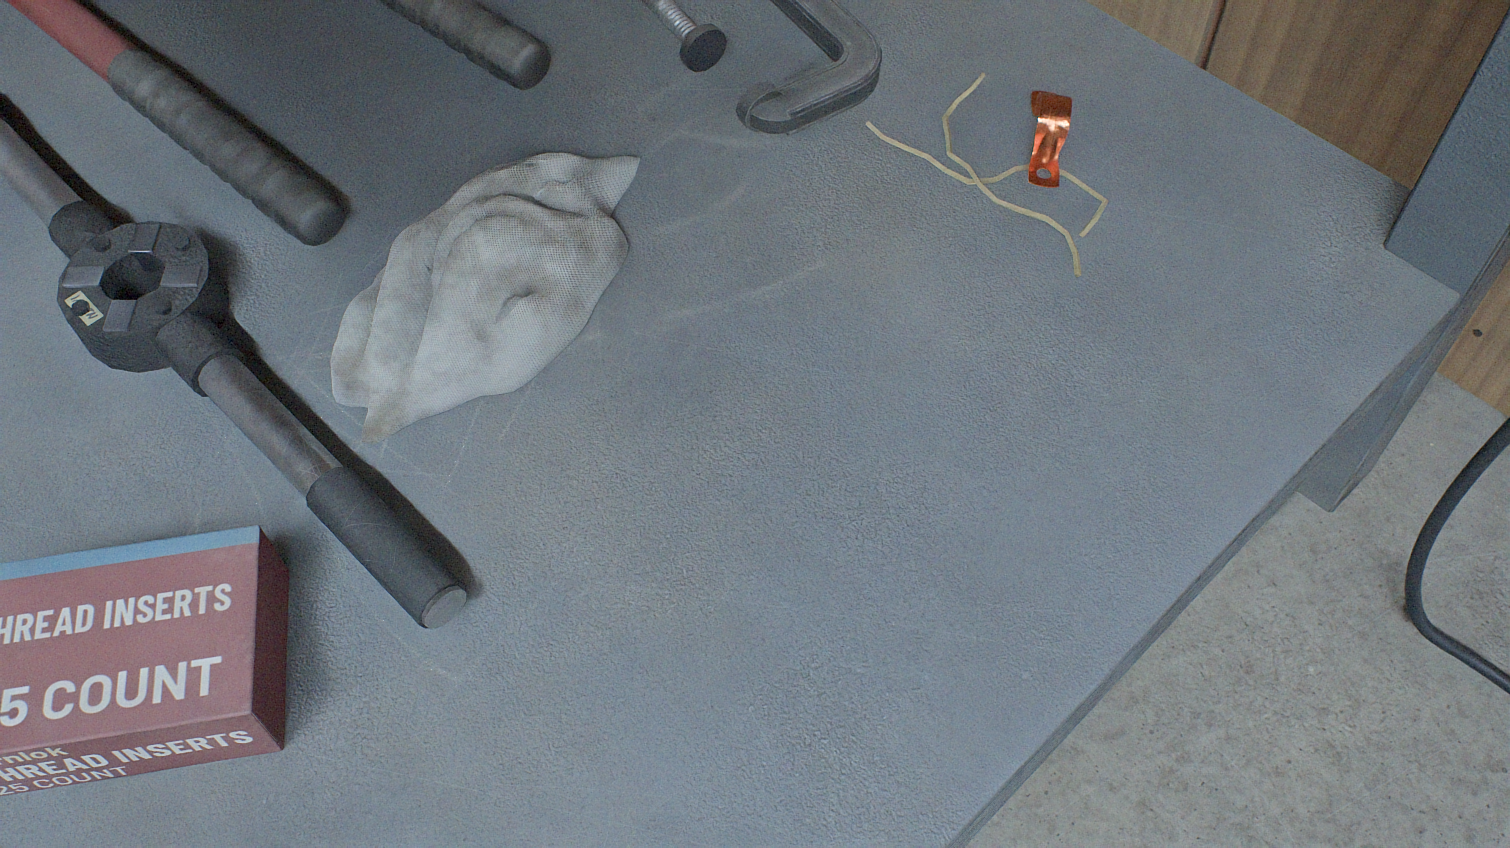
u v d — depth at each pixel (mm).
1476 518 722
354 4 691
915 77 653
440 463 544
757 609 507
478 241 538
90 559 484
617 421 553
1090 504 527
